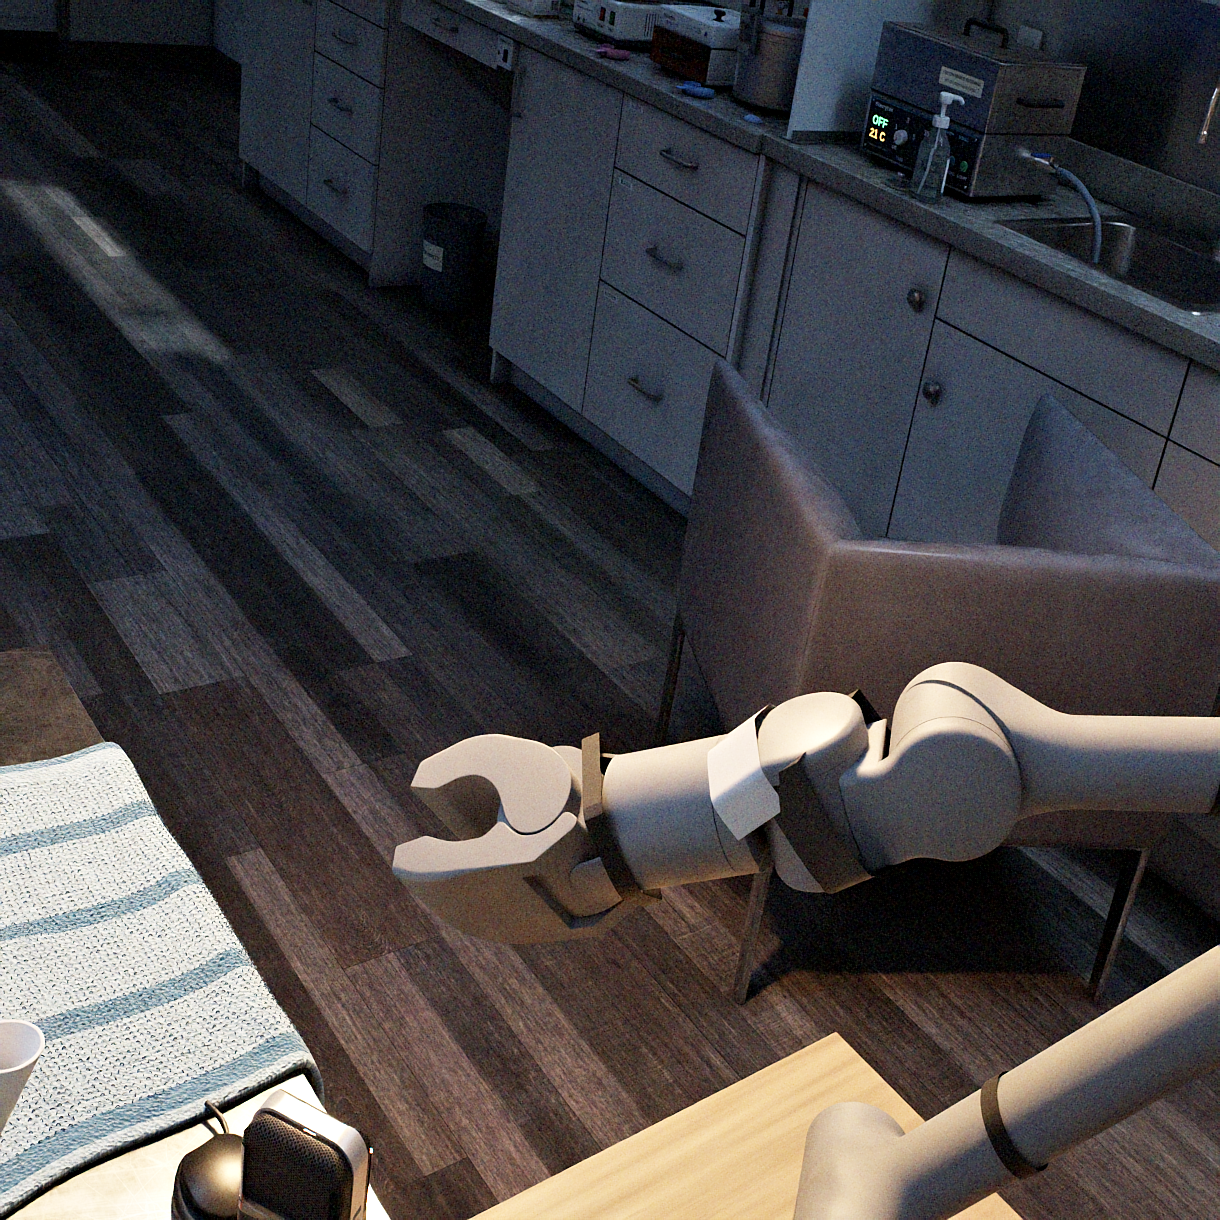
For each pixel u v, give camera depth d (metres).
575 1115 2.207
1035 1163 0.810
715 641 2.606
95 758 1.126
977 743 0.715
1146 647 2.284
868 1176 0.851
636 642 3.396
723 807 0.765
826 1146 0.890
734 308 3.605
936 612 2.194
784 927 2.645
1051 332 2.925
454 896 0.837
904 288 3.214
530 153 4.207
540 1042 2.318
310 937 2.427
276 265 5.144
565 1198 0.998
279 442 3.967
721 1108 1.088
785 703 0.797
